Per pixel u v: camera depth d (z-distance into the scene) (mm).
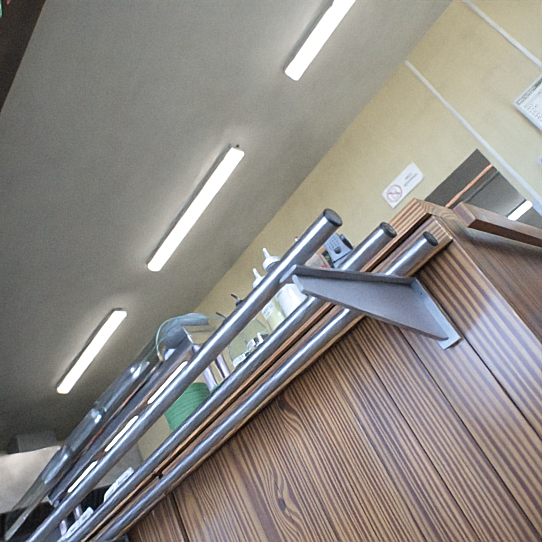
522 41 3200
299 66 3259
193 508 1341
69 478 2529
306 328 1091
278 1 2945
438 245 912
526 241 1124
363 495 1000
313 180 4259
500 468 832
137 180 3517
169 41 2841
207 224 4220
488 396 851
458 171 3476
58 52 2628
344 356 1048
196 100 3218
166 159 3483
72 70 2731
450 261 908
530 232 1129
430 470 911
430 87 3589
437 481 901
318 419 1084
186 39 2875
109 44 2709
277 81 3384
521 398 817
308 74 3456
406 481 941
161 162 3484
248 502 1208
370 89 3835
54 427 5899
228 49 3040
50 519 1136
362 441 1008
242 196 4137
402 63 3761
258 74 3273
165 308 4952
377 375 995
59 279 3962
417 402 935
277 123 3677
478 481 854
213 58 3042
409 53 3727
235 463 1246
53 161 3114
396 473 955
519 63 3203
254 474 1200
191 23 2817
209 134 3477
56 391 5281
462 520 869
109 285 4289
